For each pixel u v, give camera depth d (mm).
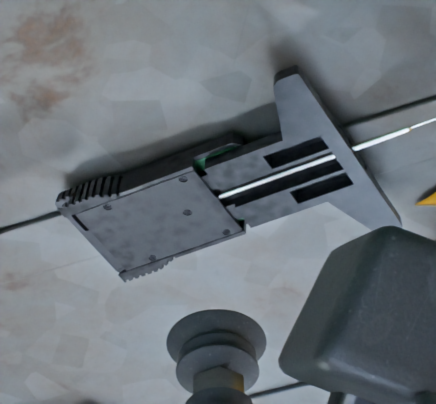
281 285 399
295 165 346
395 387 138
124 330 417
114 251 368
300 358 146
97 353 426
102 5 328
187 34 334
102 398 442
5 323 416
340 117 351
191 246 365
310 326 148
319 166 348
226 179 345
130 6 328
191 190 350
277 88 323
